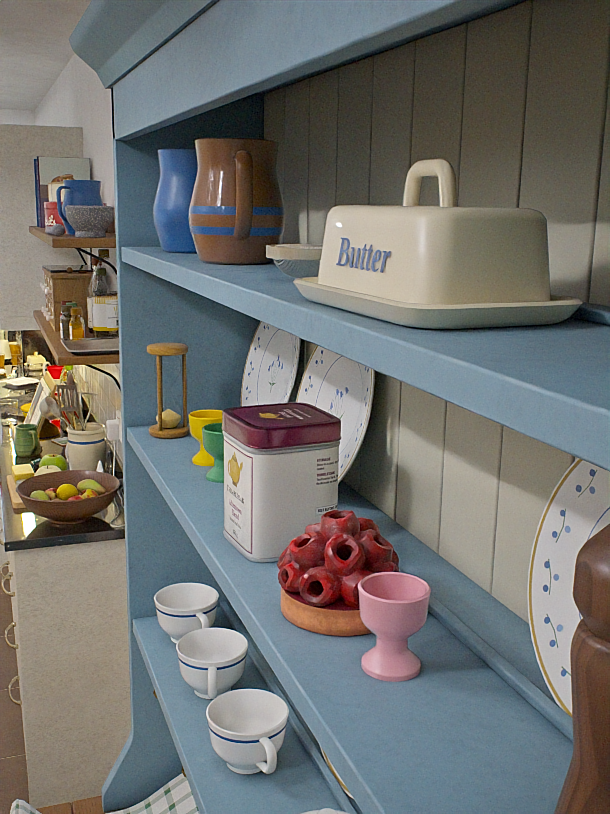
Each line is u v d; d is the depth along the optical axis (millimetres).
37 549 2516
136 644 1352
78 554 2560
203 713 1095
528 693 581
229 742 951
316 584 683
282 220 908
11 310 3453
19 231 3399
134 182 1201
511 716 566
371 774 506
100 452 3059
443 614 688
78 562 2566
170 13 772
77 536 2527
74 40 1140
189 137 1213
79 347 2475
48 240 2466
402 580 632
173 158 1054
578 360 373
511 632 678
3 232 3381
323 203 1047
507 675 603
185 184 1055
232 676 1110
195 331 1276
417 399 850
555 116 623
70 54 3511
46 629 2577
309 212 1093
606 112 573
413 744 535
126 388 1259
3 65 3834
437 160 507
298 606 675
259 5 573
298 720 1070
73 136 3391
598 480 584
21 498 2556
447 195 500
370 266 507
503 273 470
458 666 626
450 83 755
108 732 2717
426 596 598
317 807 929
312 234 1088
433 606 702
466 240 459
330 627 665
